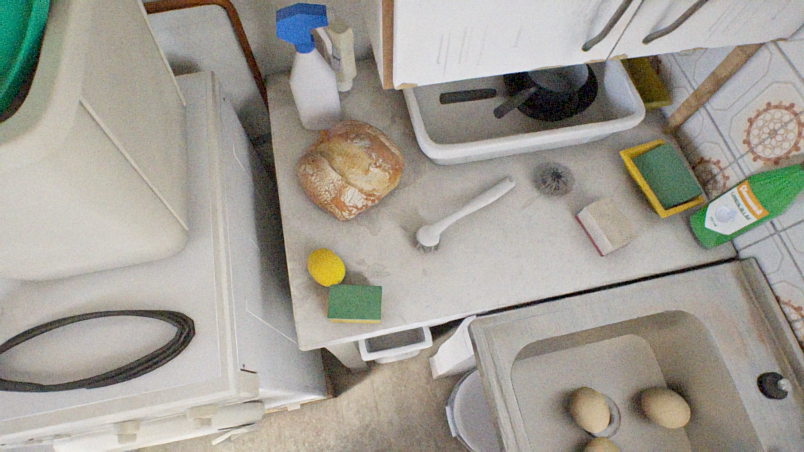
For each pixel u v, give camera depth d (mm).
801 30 542
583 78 769
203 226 580
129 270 554
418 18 412
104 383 490
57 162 306
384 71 492
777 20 517
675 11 471
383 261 693
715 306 680
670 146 743
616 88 766
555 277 691
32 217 365
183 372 508
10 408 485
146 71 485
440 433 1385
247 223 732
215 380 507
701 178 767
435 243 674
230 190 664
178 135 586
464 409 1133
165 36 711
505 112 693
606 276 694
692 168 784
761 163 644
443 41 447
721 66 651
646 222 734
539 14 438
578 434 749
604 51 513
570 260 703
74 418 485
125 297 540
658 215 740
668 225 733
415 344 699
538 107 788
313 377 1102
